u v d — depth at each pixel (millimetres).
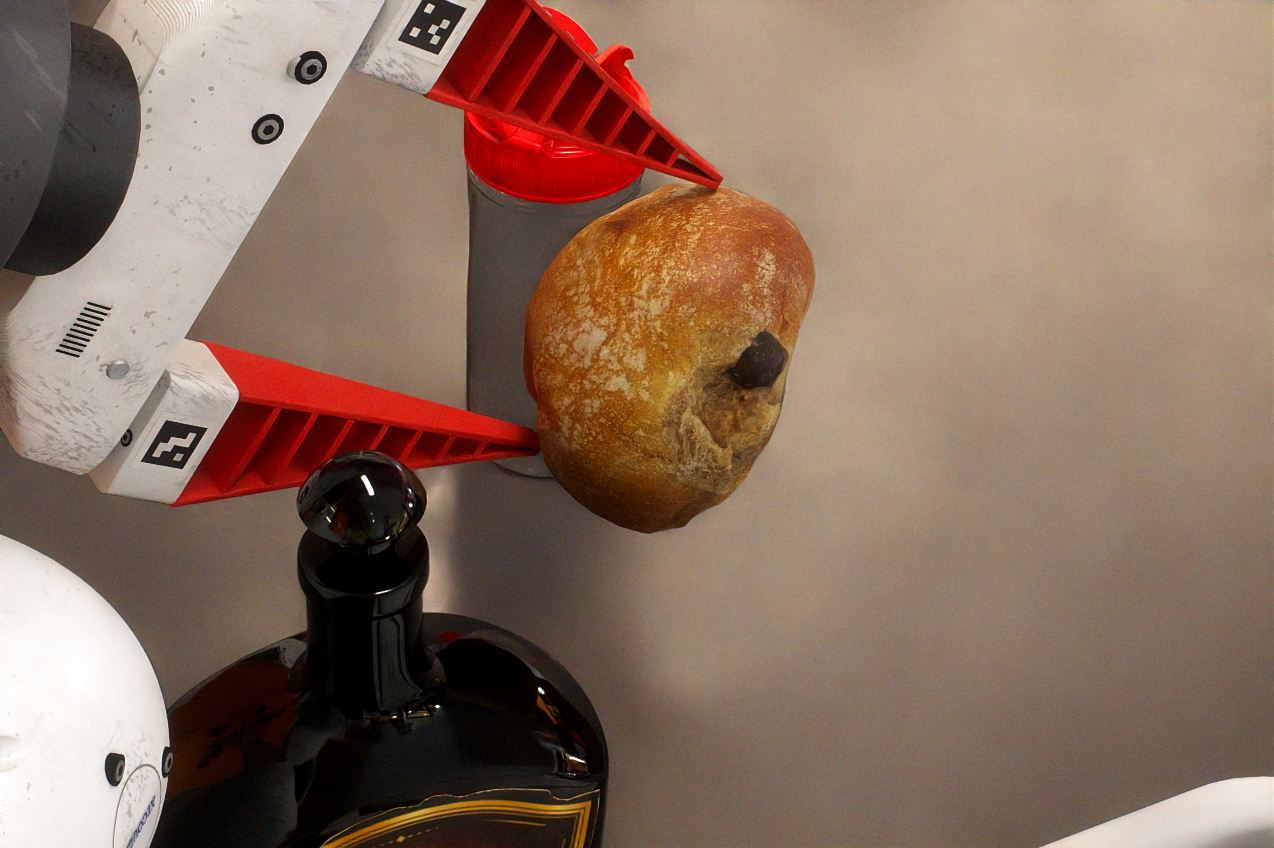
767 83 1161
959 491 950
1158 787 841
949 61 1183
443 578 901
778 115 1141
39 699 541
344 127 1117
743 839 815
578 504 935
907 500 945
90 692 555
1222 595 914
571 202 858
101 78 553
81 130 546
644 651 878
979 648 887
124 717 563
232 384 642
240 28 563
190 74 563
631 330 680
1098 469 964
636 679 868
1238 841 740
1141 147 1135
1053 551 927
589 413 686
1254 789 746
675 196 706
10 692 535
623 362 680
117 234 580
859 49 1187
